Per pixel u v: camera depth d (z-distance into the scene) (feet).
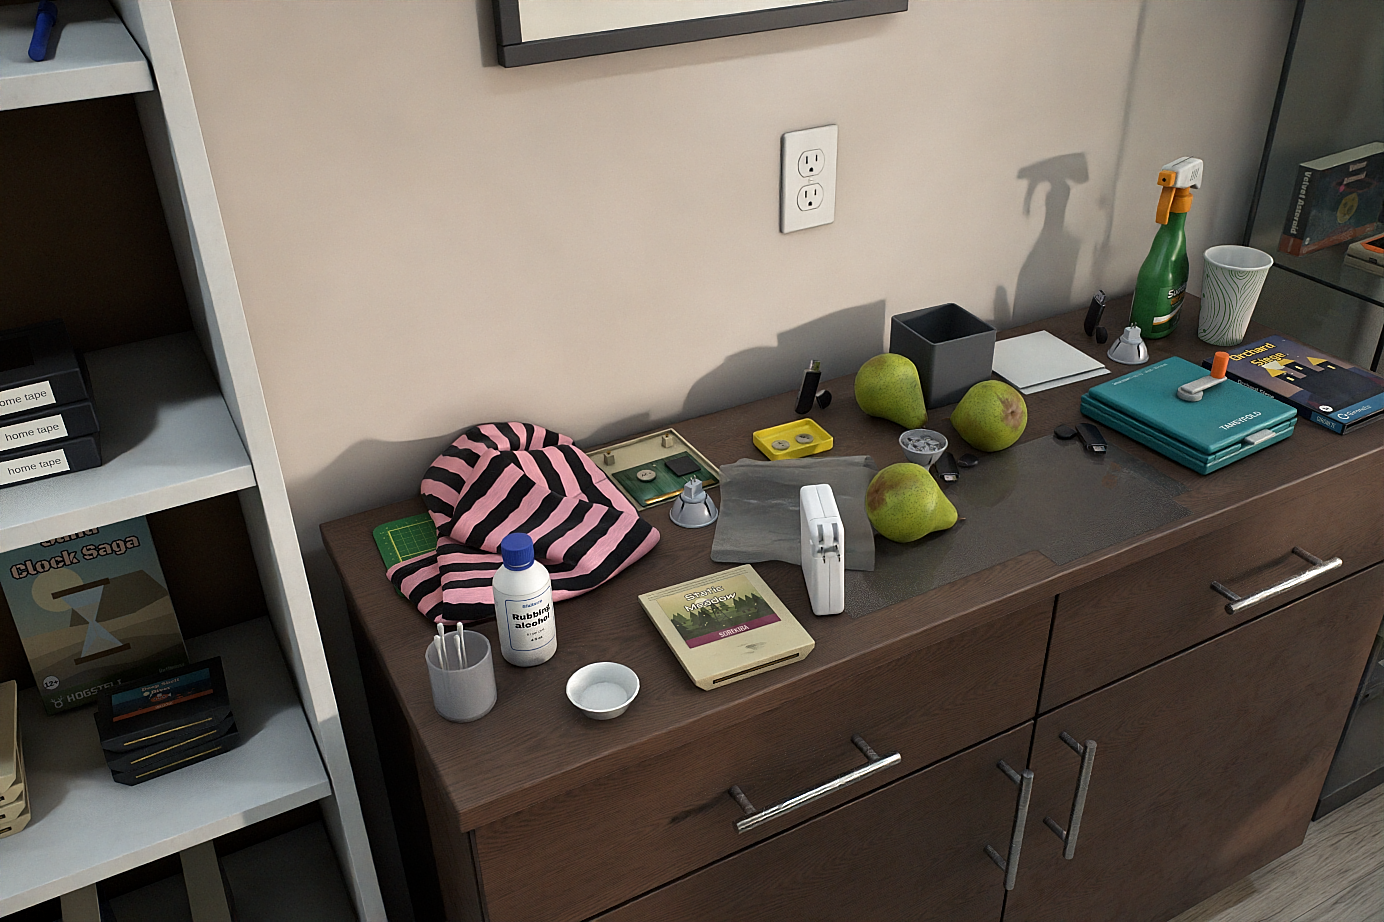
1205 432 4.100
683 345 4.454
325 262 3.670
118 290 3.329
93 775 3.385
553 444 4.279
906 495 3.650
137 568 3.586
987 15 4.430
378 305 3.814
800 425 4.418
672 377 4.497
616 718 3.154
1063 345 4.958
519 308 4.059
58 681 3.560
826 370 4.850
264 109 3.387
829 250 4.578
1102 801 4.496
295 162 3.493
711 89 4.028
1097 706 4.162
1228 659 4.460
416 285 3.845
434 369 4.011
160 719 3.318
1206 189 5.451
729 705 3.190
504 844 3.064
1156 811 4.750
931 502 3.658
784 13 3.959
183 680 3.454
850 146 4.405
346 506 4.088
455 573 3.572
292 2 3.296
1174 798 4.773
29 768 3.415
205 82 3.284
